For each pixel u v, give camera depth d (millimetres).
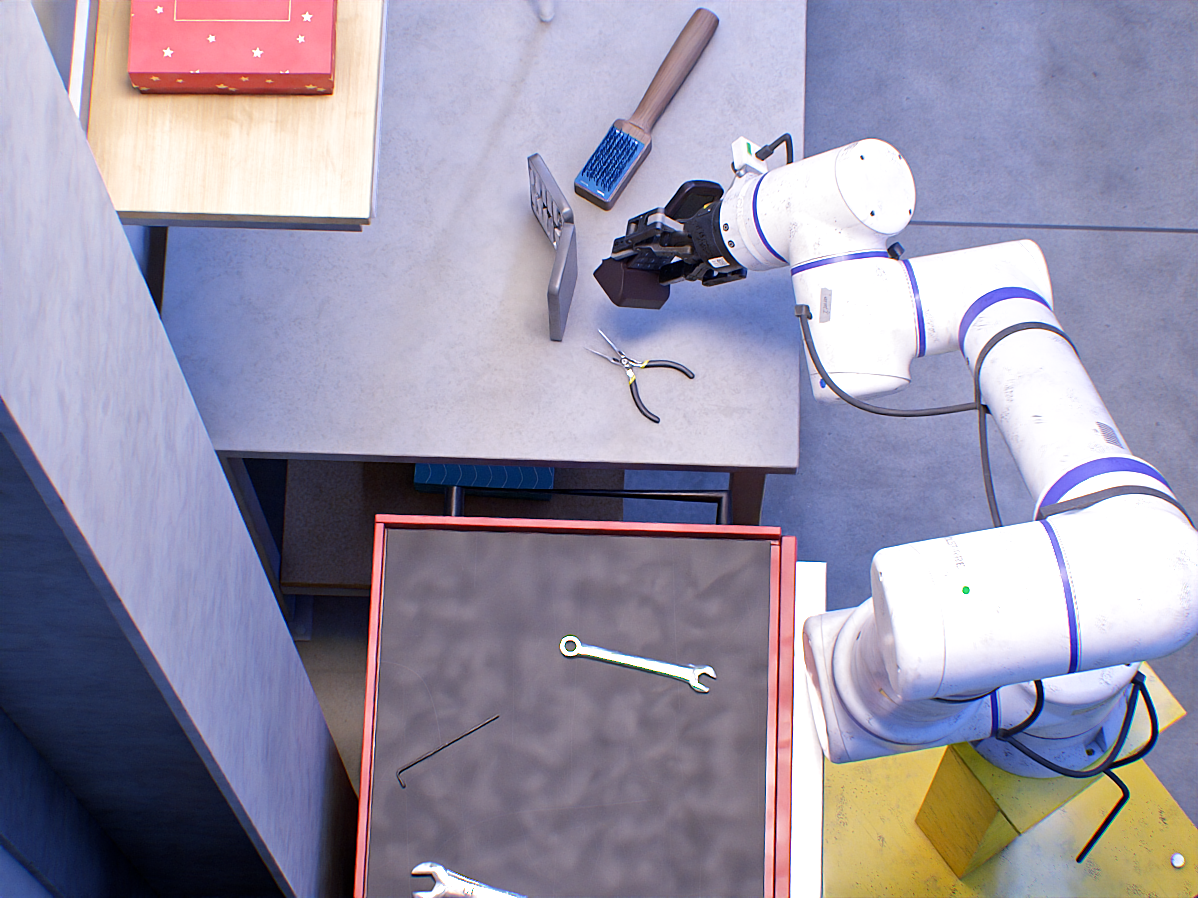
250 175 2918
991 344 3115
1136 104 4686
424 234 3671
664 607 3503
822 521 4501
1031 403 2999
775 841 3435
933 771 4381
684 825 3432
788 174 3277
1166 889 4331
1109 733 3514
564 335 3633
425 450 3593
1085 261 4614
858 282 3235
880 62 4709
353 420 3605
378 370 3622
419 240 3668
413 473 4297
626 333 3633
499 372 3620
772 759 3455
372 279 3655
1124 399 4551
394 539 3529
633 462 3589
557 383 3616
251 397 3614
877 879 4338
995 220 4634
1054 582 2719
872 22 4728
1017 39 4718
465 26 3748
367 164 2921
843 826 4360
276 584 4263
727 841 3426
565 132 3707
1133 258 4615
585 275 3654
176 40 2899
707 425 3600
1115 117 4680
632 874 3416
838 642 3251
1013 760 3514
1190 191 4645
